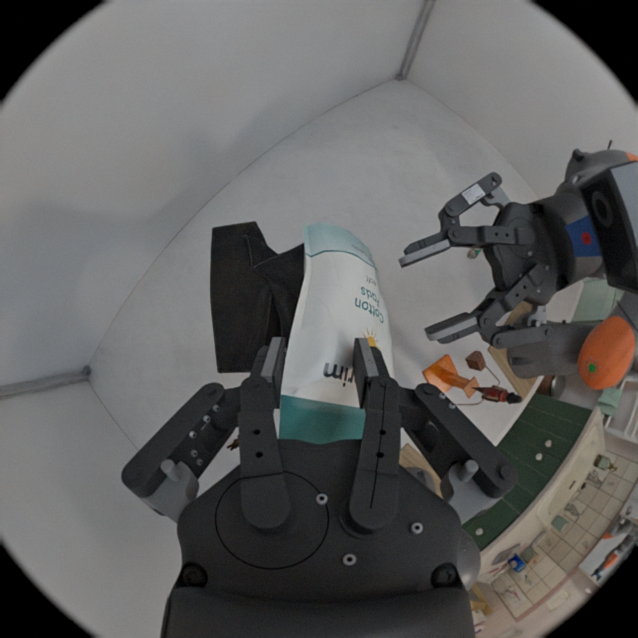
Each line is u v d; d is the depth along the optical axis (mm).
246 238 643
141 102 245
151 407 668
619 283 62
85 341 583
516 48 224
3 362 248
